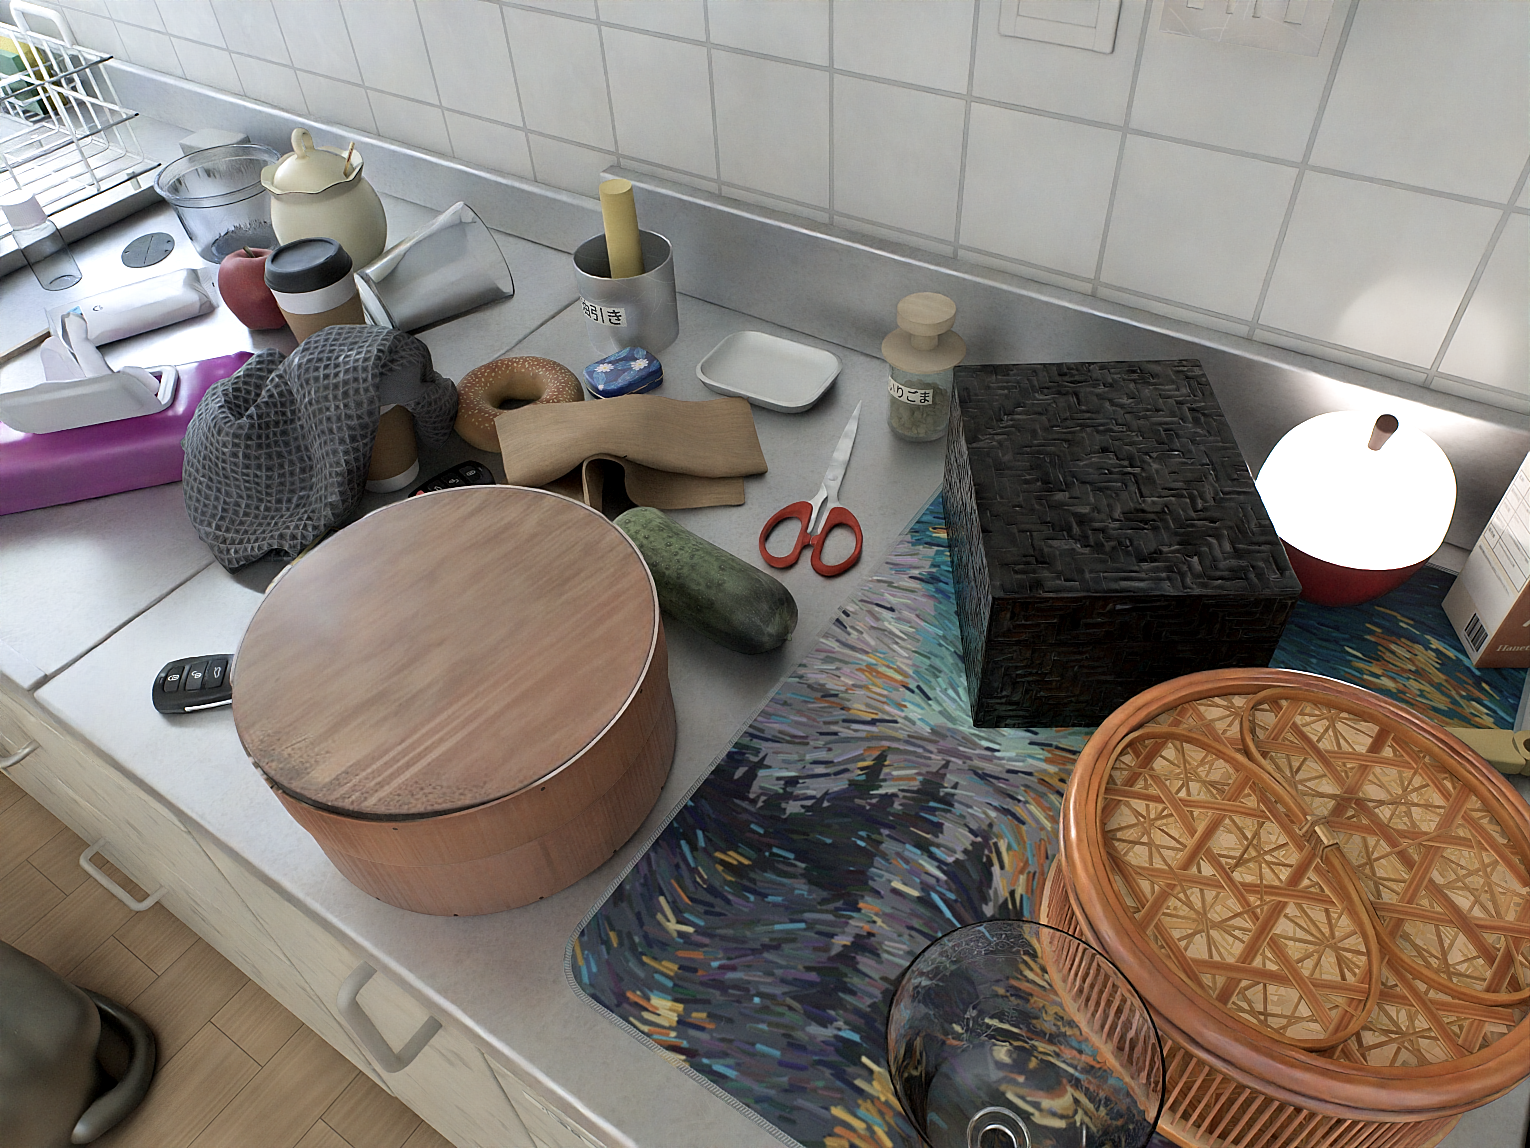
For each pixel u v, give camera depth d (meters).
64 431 0.794
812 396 0.836
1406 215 0.623
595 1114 0.491
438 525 0.608
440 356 0.927
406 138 1.089
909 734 0.626
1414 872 0.446
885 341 0.788
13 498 0.797
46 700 0.680
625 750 0.535
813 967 0.532
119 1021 1.391
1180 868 0.454
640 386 0.866
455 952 0.549
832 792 0.601
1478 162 0.588
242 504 0.743
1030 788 0.597
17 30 1.144
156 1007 1.427
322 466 0.730
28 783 1.430
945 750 0.617
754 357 0.896
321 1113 1.323
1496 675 0.635
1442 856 0.452
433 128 1.056
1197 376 0.666
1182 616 0.554
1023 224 0.763
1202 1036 0.401
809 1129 0.480
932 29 0.714
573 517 0.607
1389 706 0.496
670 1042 0.510
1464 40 0.558
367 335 0.739
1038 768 0.605
